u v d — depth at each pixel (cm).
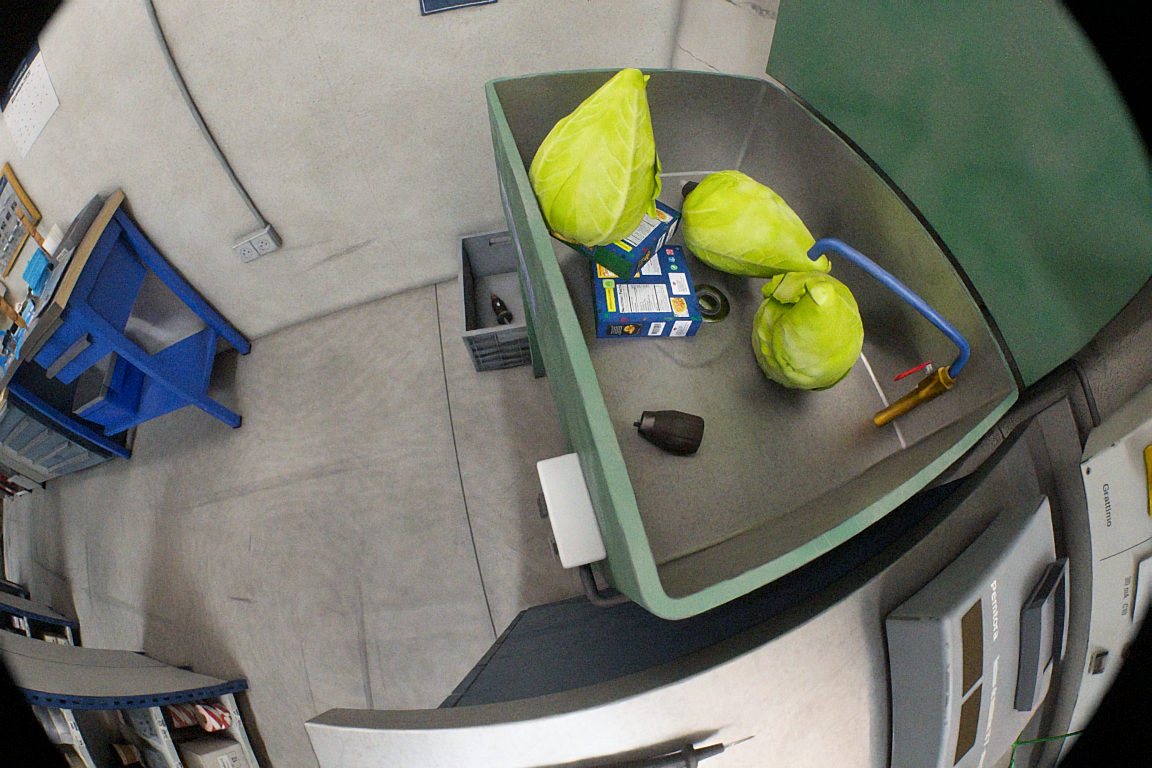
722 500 39.6
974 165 20.0
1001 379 23.9
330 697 74.9
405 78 69.0
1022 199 15.3
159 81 34.6
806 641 15.8
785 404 44.5
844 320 30.6
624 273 47.0
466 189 105.6
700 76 46.1
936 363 34.0
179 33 28.1
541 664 32.5
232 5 31.5
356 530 99.3
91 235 40.7
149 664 51.8
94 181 39.8
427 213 109.2
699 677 15.5
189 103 44.9
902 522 31.4
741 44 53.5
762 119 52.5
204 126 52.9
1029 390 21.3
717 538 37.8
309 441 111.0
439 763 13.1
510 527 101.2
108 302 53.9
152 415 93.0
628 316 45.6
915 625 12.3
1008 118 12.4
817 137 42.7
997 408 21.0
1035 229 15.0
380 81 67.3
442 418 115.1
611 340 48.5
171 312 96.7
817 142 43.1
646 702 15.0
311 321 132.1
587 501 29.6
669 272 48.8
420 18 56.2
